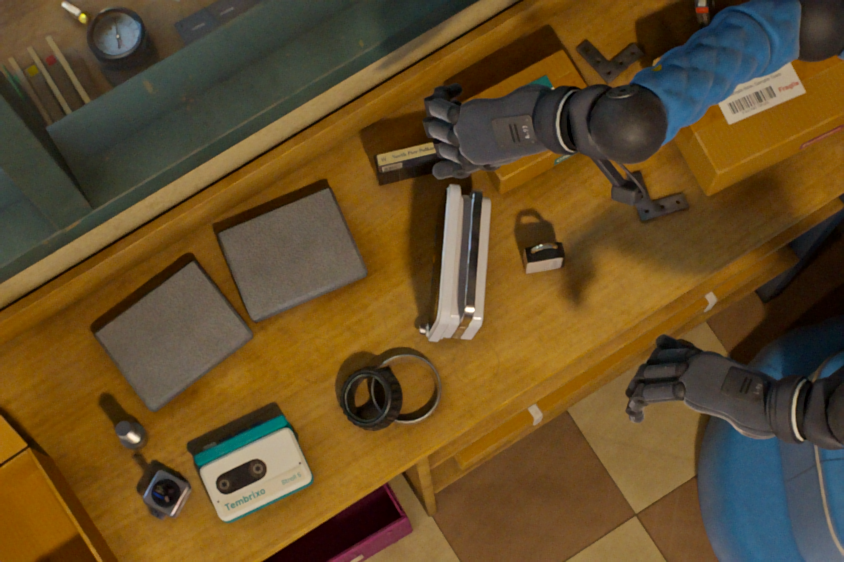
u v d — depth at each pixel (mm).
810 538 2340
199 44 1691
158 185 1680
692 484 2647
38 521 1751
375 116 1852
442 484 2355
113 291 1822
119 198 1650
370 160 1859
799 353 2521
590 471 2656
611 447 2666
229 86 1678
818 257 2747
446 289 1685
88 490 1762
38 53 1962
